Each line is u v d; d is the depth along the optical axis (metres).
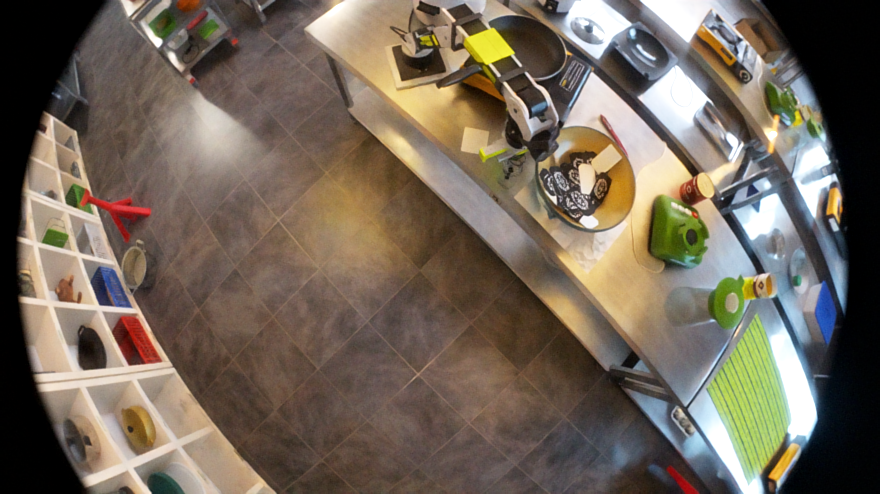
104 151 1.948
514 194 1.045
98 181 1.913
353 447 1.697
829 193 1.034
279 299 1.800
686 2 1.203
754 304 0.995
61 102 1.841
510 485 1.664
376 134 1.708
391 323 1.786
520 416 1.720
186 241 1.844
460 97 1.089
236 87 1.982
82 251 1.773
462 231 1.847
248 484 1.618
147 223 1.861
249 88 1.978
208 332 1.773
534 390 1.738
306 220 1.856
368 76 1.102
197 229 1.853
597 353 1.566
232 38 1.909
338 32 1.133
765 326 0.982
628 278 1.012
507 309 1.794
